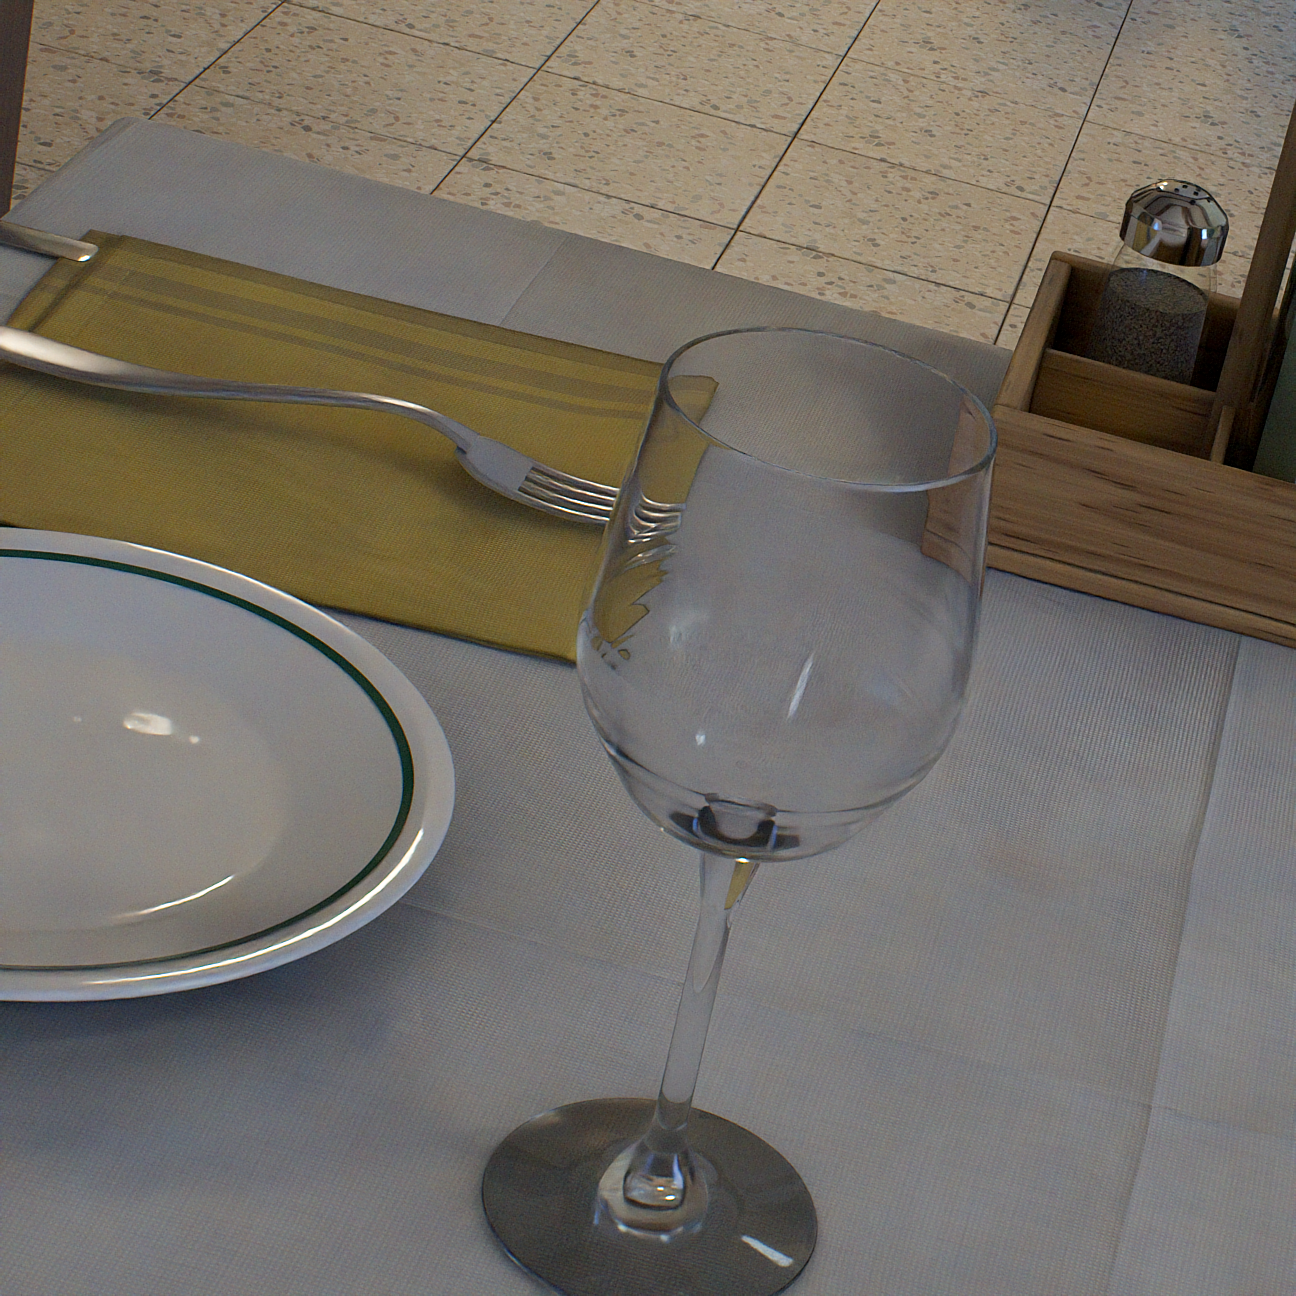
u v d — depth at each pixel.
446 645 0.958
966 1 3.869
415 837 0.842
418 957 0.830
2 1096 0.754
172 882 0.823
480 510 1.025
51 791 0.844
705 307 1.189
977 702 0.995
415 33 3.412
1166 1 4.027
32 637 0.901
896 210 3.294
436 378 1.093
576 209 3.128
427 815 0.851
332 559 0.980
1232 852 0.955
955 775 0.958
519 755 0.917
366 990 0.815
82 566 0.921
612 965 0.845
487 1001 0.821
